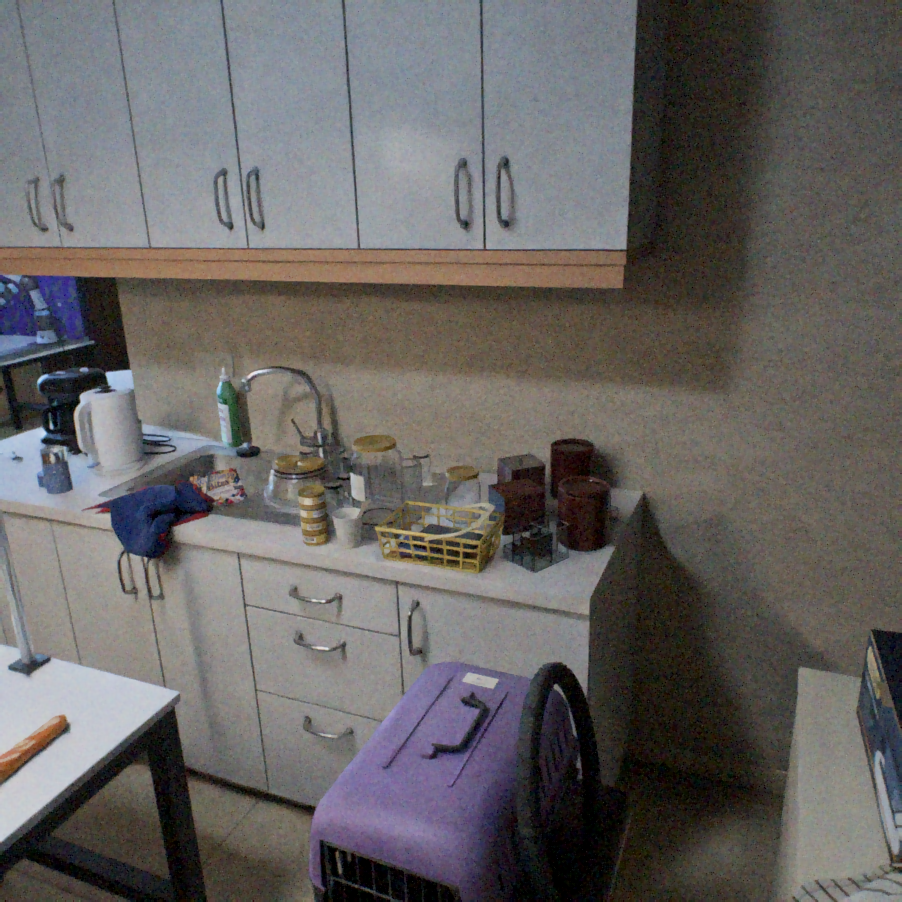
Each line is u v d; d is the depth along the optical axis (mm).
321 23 1739
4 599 2444
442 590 1794
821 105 1752
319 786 2157
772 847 2133
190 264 2087
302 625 1994
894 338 1838
